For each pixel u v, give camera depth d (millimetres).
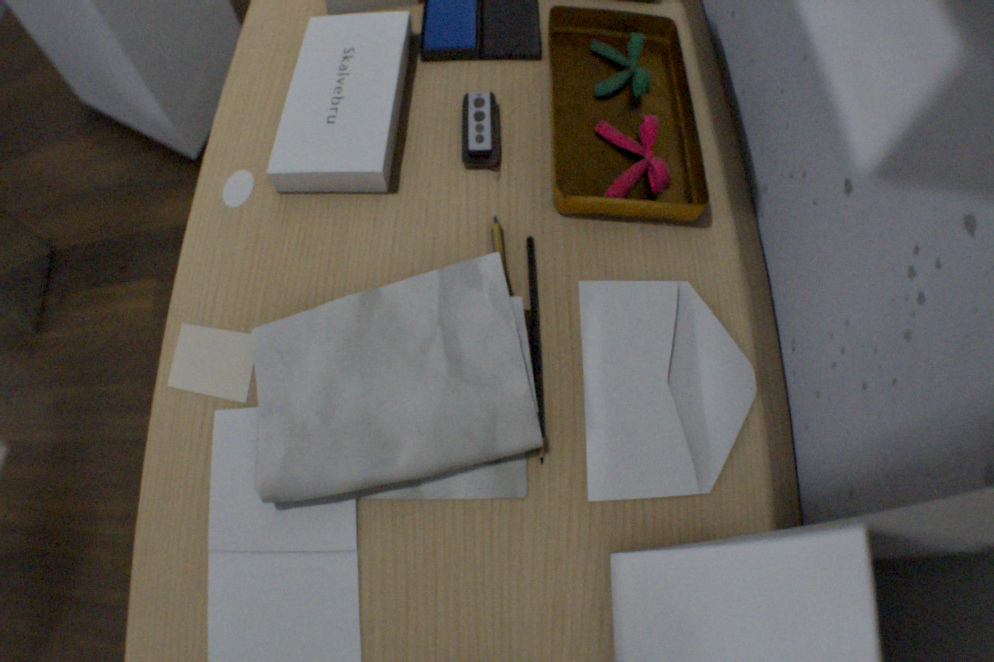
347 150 467
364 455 382
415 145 502
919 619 157
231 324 447
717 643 181
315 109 485
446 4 550
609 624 361
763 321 435
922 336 248
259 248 471
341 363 416
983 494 128
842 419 331
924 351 246
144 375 1403
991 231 193
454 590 373
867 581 96
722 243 461
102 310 1479
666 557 247
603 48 534
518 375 409
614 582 362
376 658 357
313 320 428
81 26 1145
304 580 375
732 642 168
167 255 1536
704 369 421
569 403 417
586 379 421
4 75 1950
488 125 492
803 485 382
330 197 486
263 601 369
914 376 254
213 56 1509
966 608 134
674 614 233
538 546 382
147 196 1619
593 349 424
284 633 362
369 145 467
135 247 1552
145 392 1385
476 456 387
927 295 243
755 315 437
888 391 279
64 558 1218
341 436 388
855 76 62
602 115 508
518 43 541
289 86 537
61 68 1526
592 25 543
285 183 477
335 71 501
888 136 56
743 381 415
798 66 376
